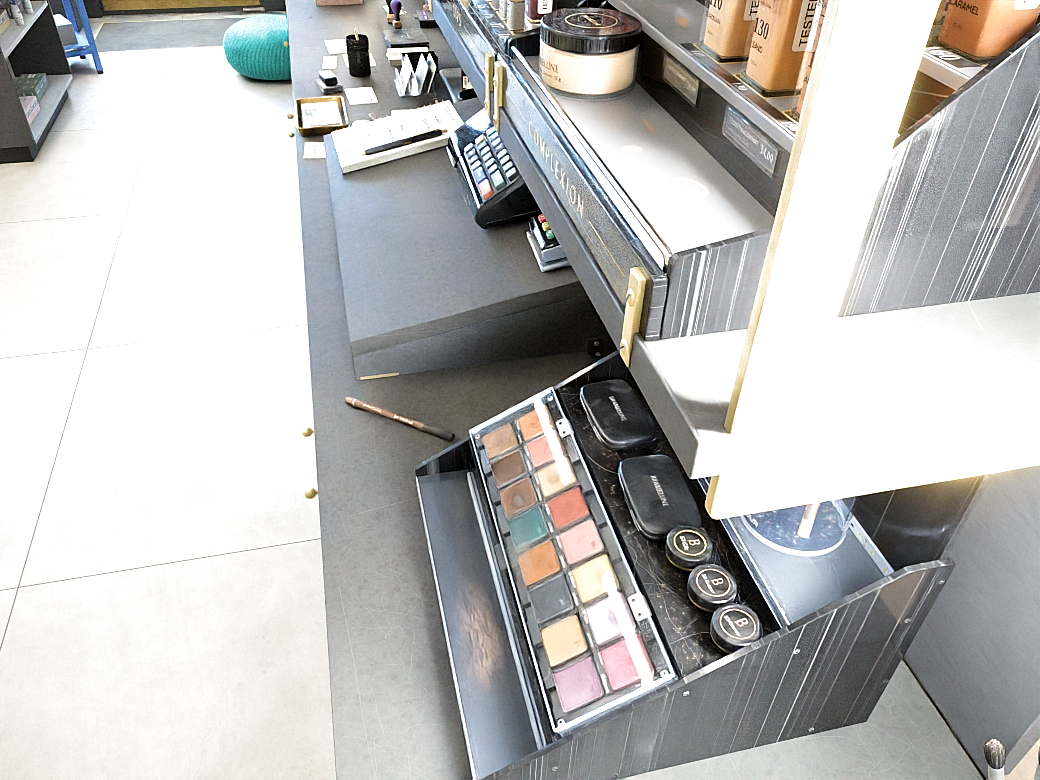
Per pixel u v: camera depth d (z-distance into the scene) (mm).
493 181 1011
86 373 2368
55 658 1652
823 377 355
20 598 1762
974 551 572
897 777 593
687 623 556
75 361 2411
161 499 1993
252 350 2471
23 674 1623
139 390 2313
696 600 555
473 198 1033
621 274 390
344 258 1040
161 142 3663
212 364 2413
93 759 1494
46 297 2672
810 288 286
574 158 449
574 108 514
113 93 4125
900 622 536
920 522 519
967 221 371
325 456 839
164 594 1777
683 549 582
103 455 2107
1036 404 357
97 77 4301
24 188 3280
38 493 2000
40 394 2291
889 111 248
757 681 542
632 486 638
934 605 622
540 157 510
